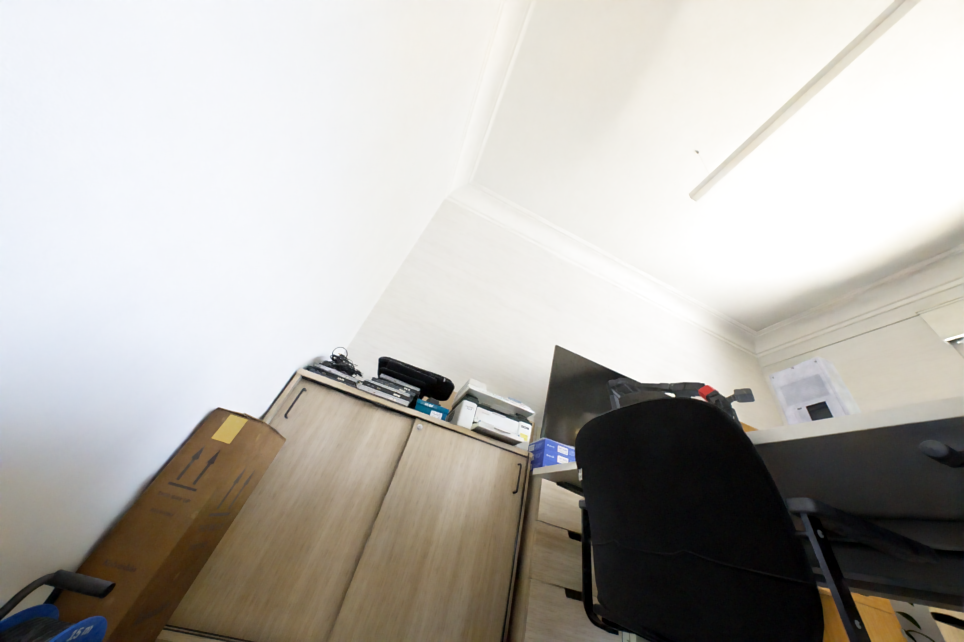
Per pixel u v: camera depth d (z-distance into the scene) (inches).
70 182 14.01
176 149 17.79
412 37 39.48
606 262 137.81
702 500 20.22
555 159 109.43
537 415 86.12
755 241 116.06
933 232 99.86
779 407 136.07
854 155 89.02
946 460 13.96
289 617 35.94
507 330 98.57
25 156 12.38
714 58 80.01
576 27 81.45
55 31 11.77
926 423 14.60
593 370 80.21
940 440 15.40
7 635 17.09
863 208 99.11
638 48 81.86
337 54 27.38
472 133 106.04
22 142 12.15
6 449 16.05
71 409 18.36
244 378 35.63
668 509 21.77
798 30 73.00
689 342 137.39
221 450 30.14
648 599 20.56
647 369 115.80
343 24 26.50
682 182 105.63
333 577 39.16
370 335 79.17
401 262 94.58
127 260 17.80
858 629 13.84
